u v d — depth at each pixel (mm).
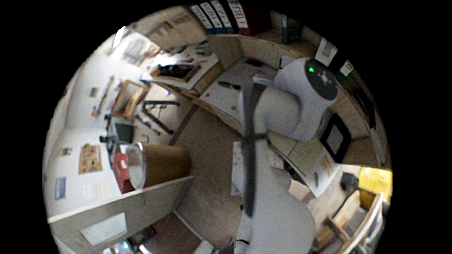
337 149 364
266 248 99
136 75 1369
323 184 462
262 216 109
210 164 1571
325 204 968
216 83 622
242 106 144
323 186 464
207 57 452
